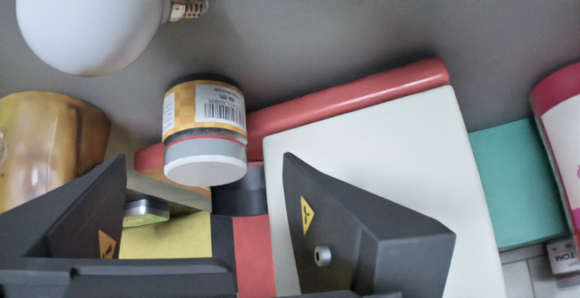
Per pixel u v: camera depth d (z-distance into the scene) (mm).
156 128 279
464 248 175
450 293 171
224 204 351
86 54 112
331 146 224
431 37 206
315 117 238
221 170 215
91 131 233
